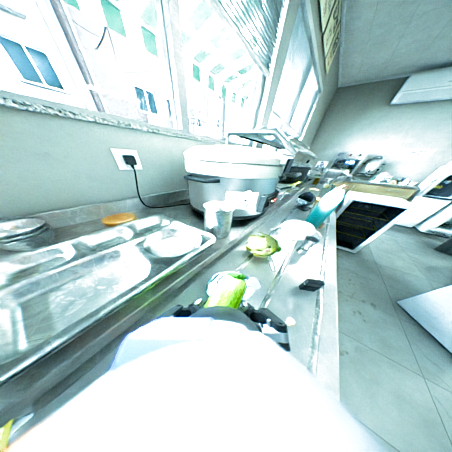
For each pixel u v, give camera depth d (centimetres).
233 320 8.9
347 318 94.2
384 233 220.6
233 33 60.6
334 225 70.4
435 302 87.6
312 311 28.8
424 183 227.1
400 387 66.0
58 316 20.6
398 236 213.9
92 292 24.3
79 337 19.1
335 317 28.0
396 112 215.1
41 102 35.2
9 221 34.0
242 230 50.5
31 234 31.6
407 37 139.8
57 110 33.9
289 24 80.1
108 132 44.1
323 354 22.4
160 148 59.0
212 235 39.3
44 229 33.9
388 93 209.9
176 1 44.5
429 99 190.6
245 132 71.2
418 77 180.0
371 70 191.0
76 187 44.7
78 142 40.2
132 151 51.0
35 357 14.7
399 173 247.6
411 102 202.5
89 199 48.9
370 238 145.6
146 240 36.0
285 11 74.3
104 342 20.3
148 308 25.1
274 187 52.3
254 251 39.5
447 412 60.0
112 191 53.1
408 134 219.9
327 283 35.8
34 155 35.6
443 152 211.2
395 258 160.8
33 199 39.1
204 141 73.1
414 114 207.4
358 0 111.5
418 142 218.8
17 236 30.1
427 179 226.2
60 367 16.5
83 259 28.1
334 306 30.1
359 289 117.0
